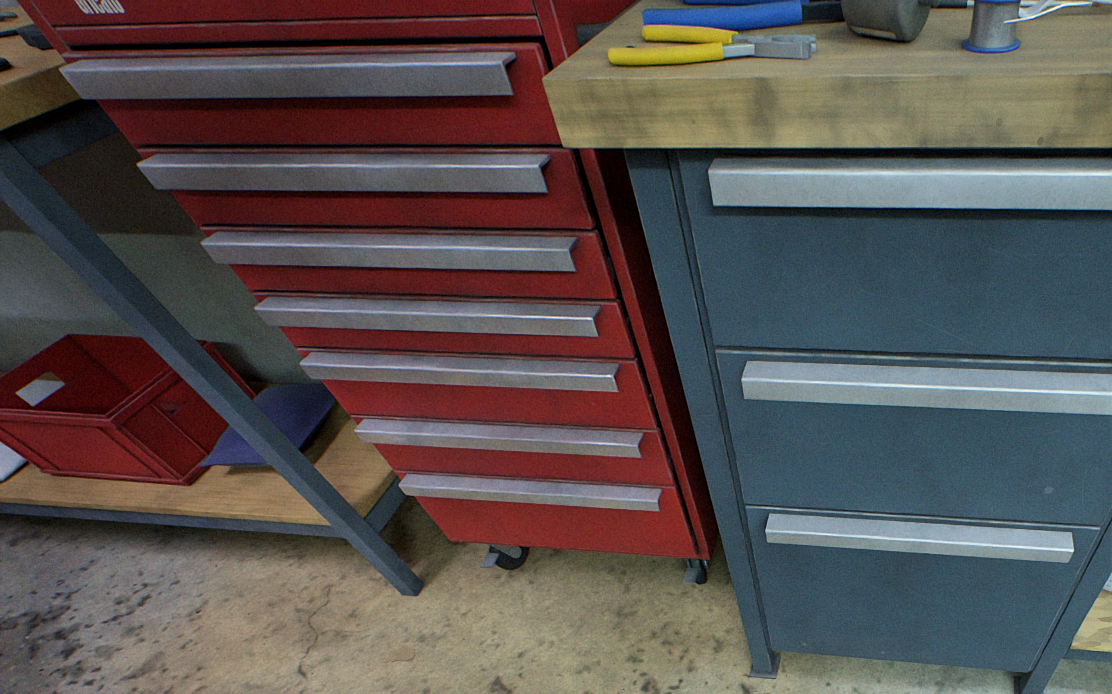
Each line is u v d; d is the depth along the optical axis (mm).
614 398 895
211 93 609
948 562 843
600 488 1046
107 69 604
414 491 1080
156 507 1241
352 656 1284
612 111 438
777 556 879
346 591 1388
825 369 609
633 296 779
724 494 811
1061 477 697
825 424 677
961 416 646
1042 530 770
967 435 665
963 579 870
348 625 1332
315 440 1349
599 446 936
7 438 1226
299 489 1104
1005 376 591
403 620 1334
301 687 1244
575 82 427
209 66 592
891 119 422
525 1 558
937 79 402
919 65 411
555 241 706
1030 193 446
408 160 649
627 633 1290
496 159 640
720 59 434
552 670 1244
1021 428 649
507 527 1181
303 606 1368
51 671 1291
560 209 688
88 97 626
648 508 1039
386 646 1295
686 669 1233
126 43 623
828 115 425
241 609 1370
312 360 880
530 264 713
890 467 716
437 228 729
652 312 833
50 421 1156
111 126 788
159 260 1271
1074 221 484
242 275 805
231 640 1320
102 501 1258
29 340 1493
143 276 1307
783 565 895
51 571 1461
